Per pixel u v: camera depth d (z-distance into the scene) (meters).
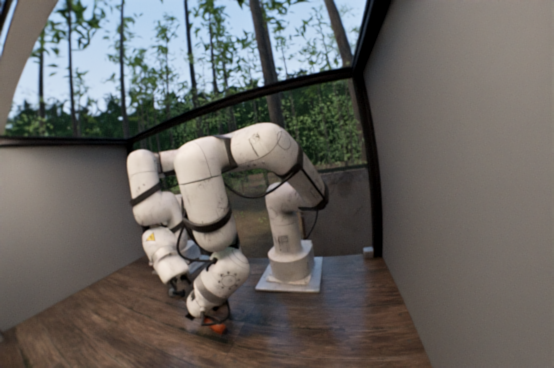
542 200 0.065
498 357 0.081
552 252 0.057
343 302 0.381
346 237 1.619
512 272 0.085
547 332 0.052
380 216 0.512
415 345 0.220
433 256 0.218
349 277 0.471
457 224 0.163
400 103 0.278
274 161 0.305
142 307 0.429
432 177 0.215
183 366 0.254
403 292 0.333
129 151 0.788
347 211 1.609
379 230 0.520
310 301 0.411
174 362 0.262
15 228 0.340
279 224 0.491
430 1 0.121
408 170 0.297
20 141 0.356
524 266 0.076
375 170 0.505
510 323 0.079
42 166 0.436
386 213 0.468
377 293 0.379
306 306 0.396
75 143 0.538
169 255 0.404
